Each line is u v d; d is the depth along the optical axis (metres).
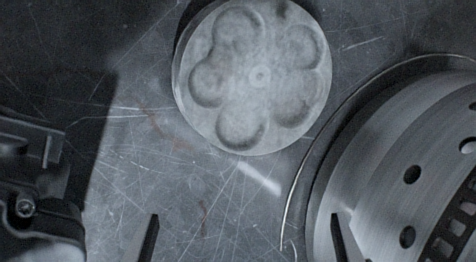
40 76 0.309
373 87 0.389
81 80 0.318
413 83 0.362
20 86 0.306
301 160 0.383
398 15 0.382
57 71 0.312
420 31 0.392
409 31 0.388
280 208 0.388
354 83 0.383
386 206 0.300
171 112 0.343
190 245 0.371
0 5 0.290
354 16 0.370
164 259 0.367
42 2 0.299
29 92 0.309
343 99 0.383
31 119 0.259
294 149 0.379
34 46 0.303
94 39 0.315
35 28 0.301
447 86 0.339
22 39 0.300
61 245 0.202
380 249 0.293
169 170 0.352
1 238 0.193
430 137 0.302
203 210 0.367
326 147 0.388
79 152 0.329
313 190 0.384
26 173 0.227
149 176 0.348
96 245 0.347
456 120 0.298
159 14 0.325
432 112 0.318
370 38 0.378
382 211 0.301
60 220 0.218
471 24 0.408
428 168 0.286
